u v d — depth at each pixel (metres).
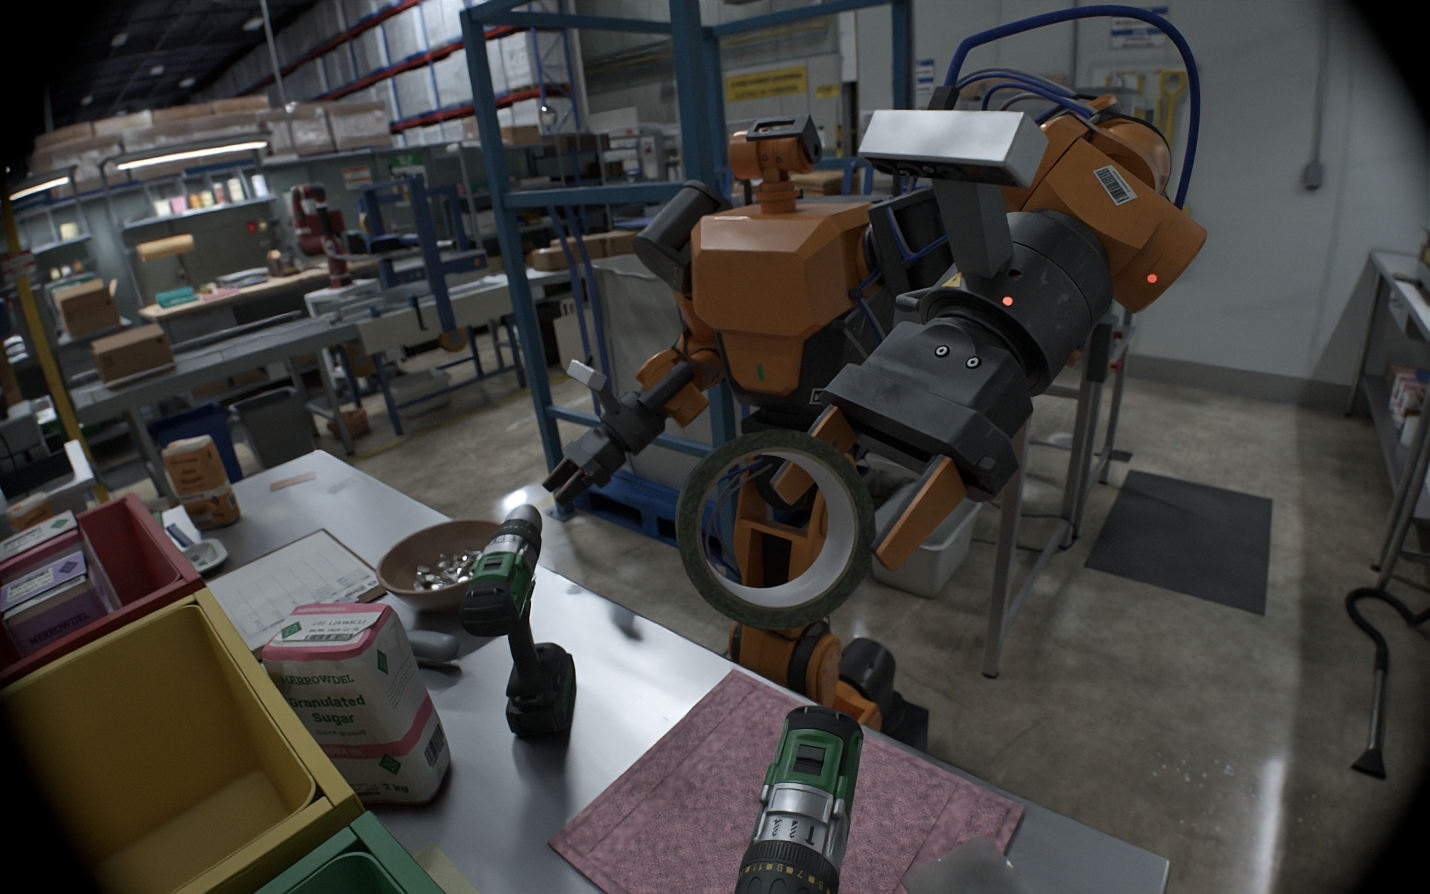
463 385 4.453
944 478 0.333
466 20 2.192
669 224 1.068
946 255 0.823
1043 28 3.582
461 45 17.186
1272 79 2.986
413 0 17.756
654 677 0.810
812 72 17.164
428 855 0.603
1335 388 3.321
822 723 0.437
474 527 1.062
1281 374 3.483
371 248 4.085
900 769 0.654
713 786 0.656
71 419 2.858
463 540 1.066
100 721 0.574
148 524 0.807
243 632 0.934
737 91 18.757
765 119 0.892
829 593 0.335
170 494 3.194
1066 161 0.375
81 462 1.454
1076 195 0.370
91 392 2.837
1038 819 0.590
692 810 0.632
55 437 1.504
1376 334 3.098
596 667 0.834
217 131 11.200
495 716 0.769
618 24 2.685
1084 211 0.367
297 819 0.400
